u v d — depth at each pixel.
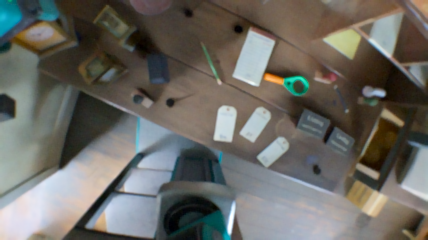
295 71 0.612
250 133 0.626
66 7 0.502
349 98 0.649
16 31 0.157
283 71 0.608
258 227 1.562
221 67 0.587
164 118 0.592
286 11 0.579
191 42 0.566
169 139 1.222
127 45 0.502
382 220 1.760
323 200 1.595
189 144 1.242
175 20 0.551
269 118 0.626
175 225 0.396
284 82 0.602
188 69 0.577
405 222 1.842
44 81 0.866
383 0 0.319
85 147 1.309
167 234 0.396
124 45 0.480
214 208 0.397
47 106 0.970
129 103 0.573
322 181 0.688
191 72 0.579
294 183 1.530
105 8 0.450
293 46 0.604
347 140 0.653
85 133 1.295
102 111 1.286
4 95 0.146
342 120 0.659
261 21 0.576
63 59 0.528
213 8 0.556
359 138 0.680
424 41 0.364
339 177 0.695
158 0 0.535
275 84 0.612
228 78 0.594
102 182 1.362
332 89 0.636
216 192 0.398
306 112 0.618
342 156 0.682
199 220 0.391
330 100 0.641
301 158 0.662
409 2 0.216
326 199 1.597
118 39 0.470
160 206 0.386
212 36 0.569
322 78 0.608
